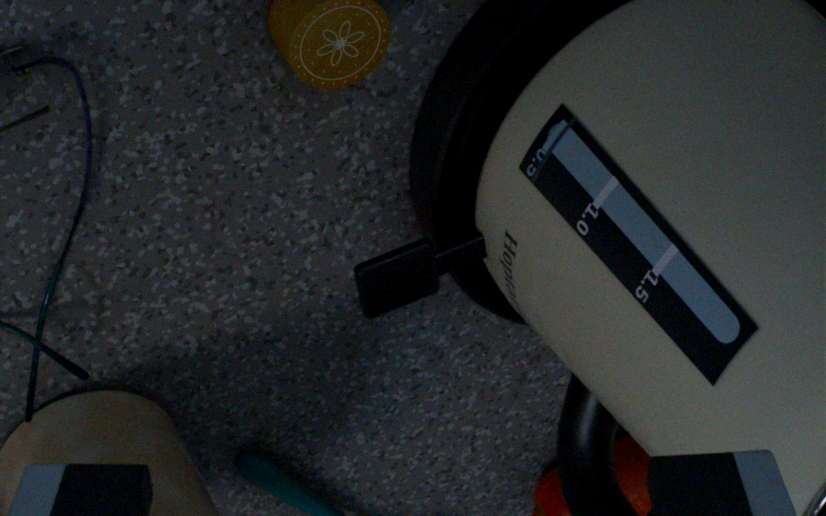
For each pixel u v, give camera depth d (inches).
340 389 26.04
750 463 7.45
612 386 20.86
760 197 19.29
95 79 20.56
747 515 7.07
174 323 23.72
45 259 22.03
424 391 26.89
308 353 25.23
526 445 28.92
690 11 21.27
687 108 20.30
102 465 7.58
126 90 20.86
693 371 19.23
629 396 20.50
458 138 22.74
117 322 23.26
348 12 20.31
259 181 22.70
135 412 23.64
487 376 27.30
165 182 22.05
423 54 22.46
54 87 20.38
